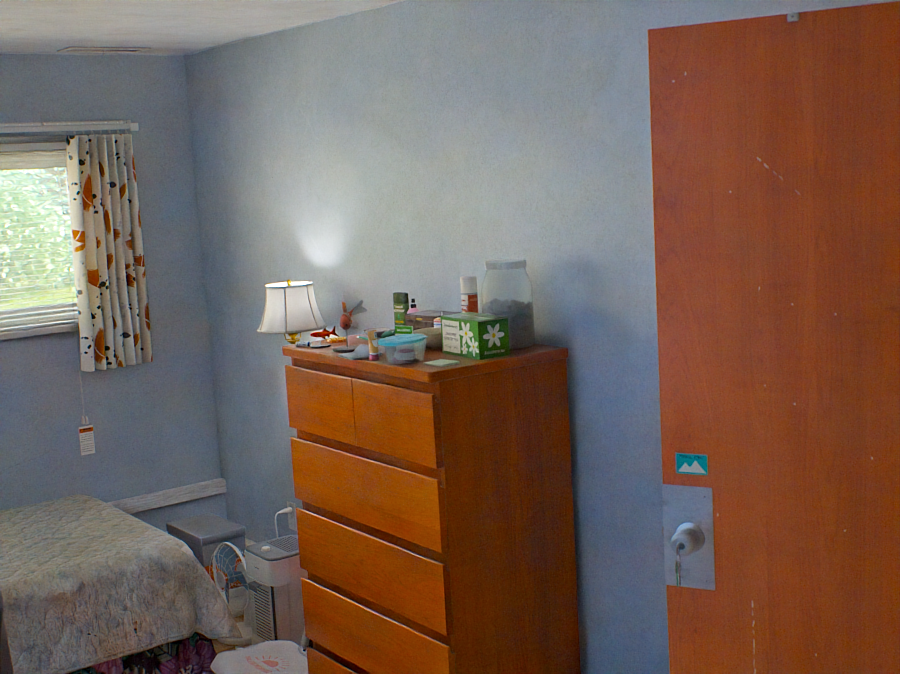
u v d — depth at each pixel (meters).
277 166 4.703
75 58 4.959
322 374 3.622
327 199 4.437
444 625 3.270
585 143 3.311
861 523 2.498
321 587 3.805
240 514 5.387
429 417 3.197
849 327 2.449
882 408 2.443
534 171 3.495
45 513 4.760
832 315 2.461
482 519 3.309
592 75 3.255
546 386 3.407
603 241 3.304
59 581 3.997
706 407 2.616
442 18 3.747
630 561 3.387
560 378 3.435
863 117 2.376
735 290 2.547
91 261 4.948
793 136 2.443
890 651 2.511
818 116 2.415
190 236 5.315
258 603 4.514
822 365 2.486
